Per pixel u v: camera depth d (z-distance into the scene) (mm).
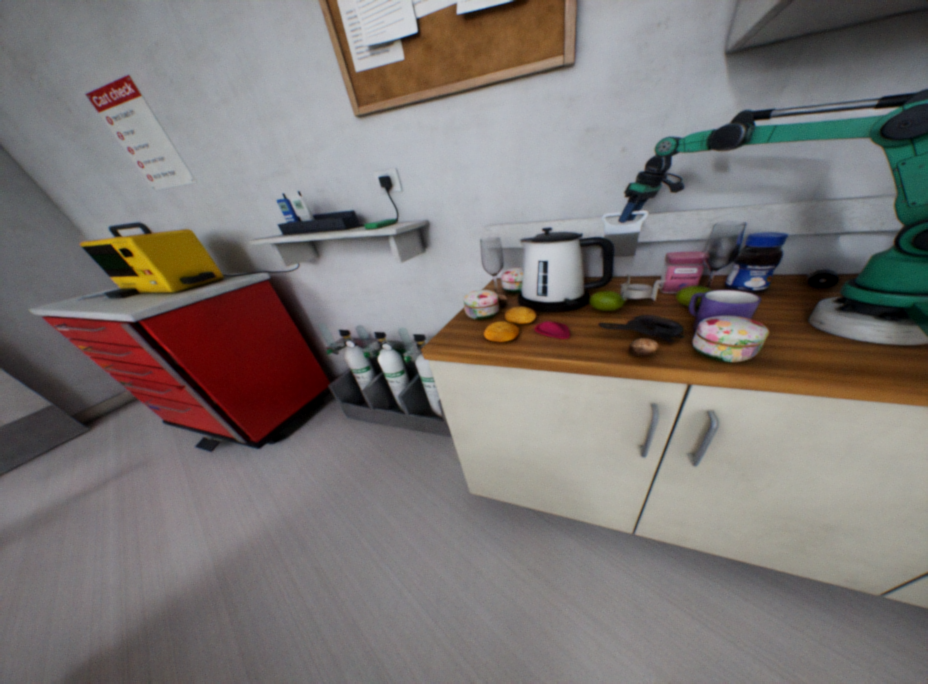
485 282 1155
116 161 1374
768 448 556
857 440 491
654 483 720
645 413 597
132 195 1479
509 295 930
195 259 1206
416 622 838
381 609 873
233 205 1315
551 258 714
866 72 596
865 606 768
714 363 509
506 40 718
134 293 1211
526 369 625
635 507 805
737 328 474
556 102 770
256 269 1525
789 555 725
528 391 663
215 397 1209
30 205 1652
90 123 1287
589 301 815
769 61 625
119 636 884
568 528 1017
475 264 1122
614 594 845
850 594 791
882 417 456
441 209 1035
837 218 702
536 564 932
